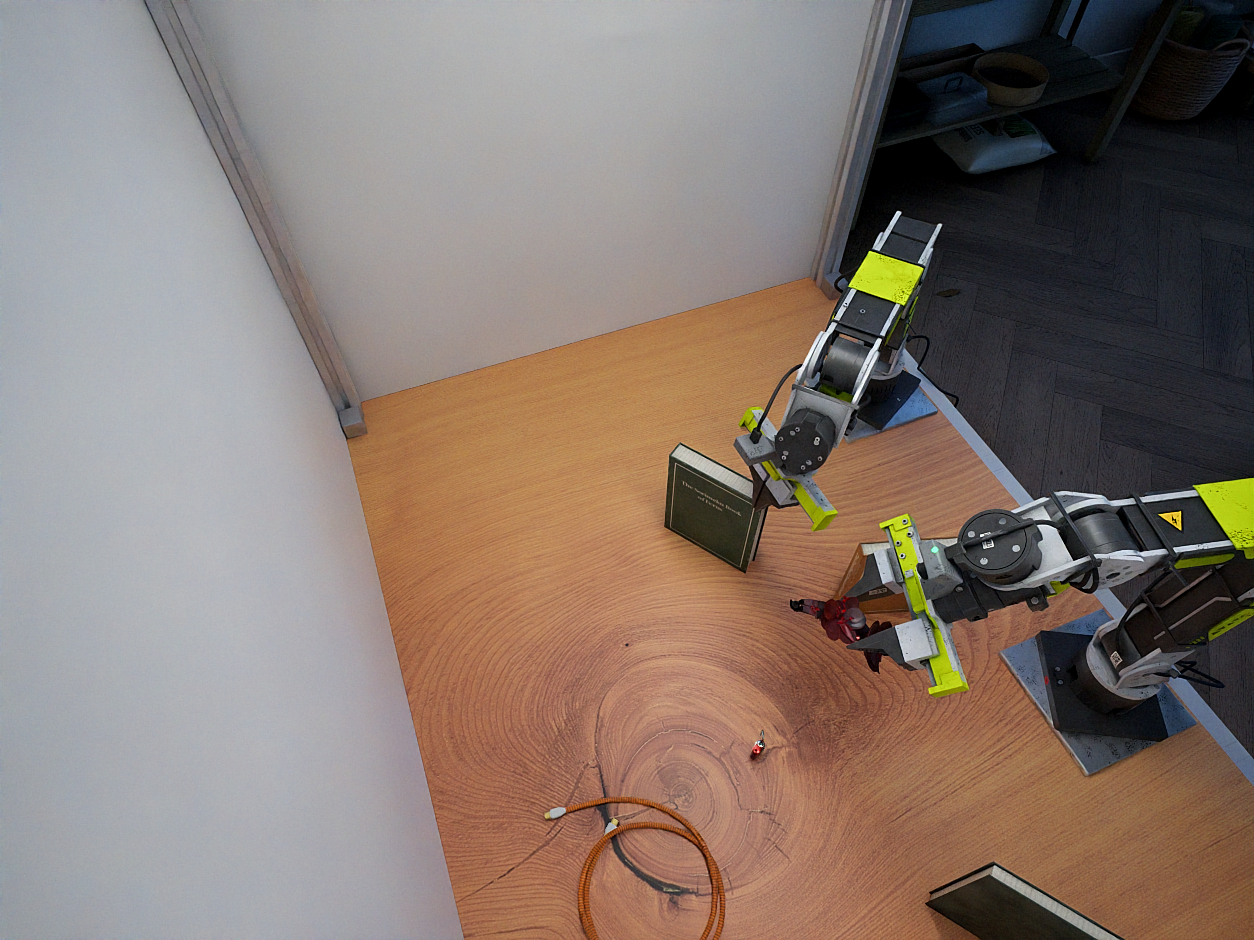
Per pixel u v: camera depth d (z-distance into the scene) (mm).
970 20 2933
